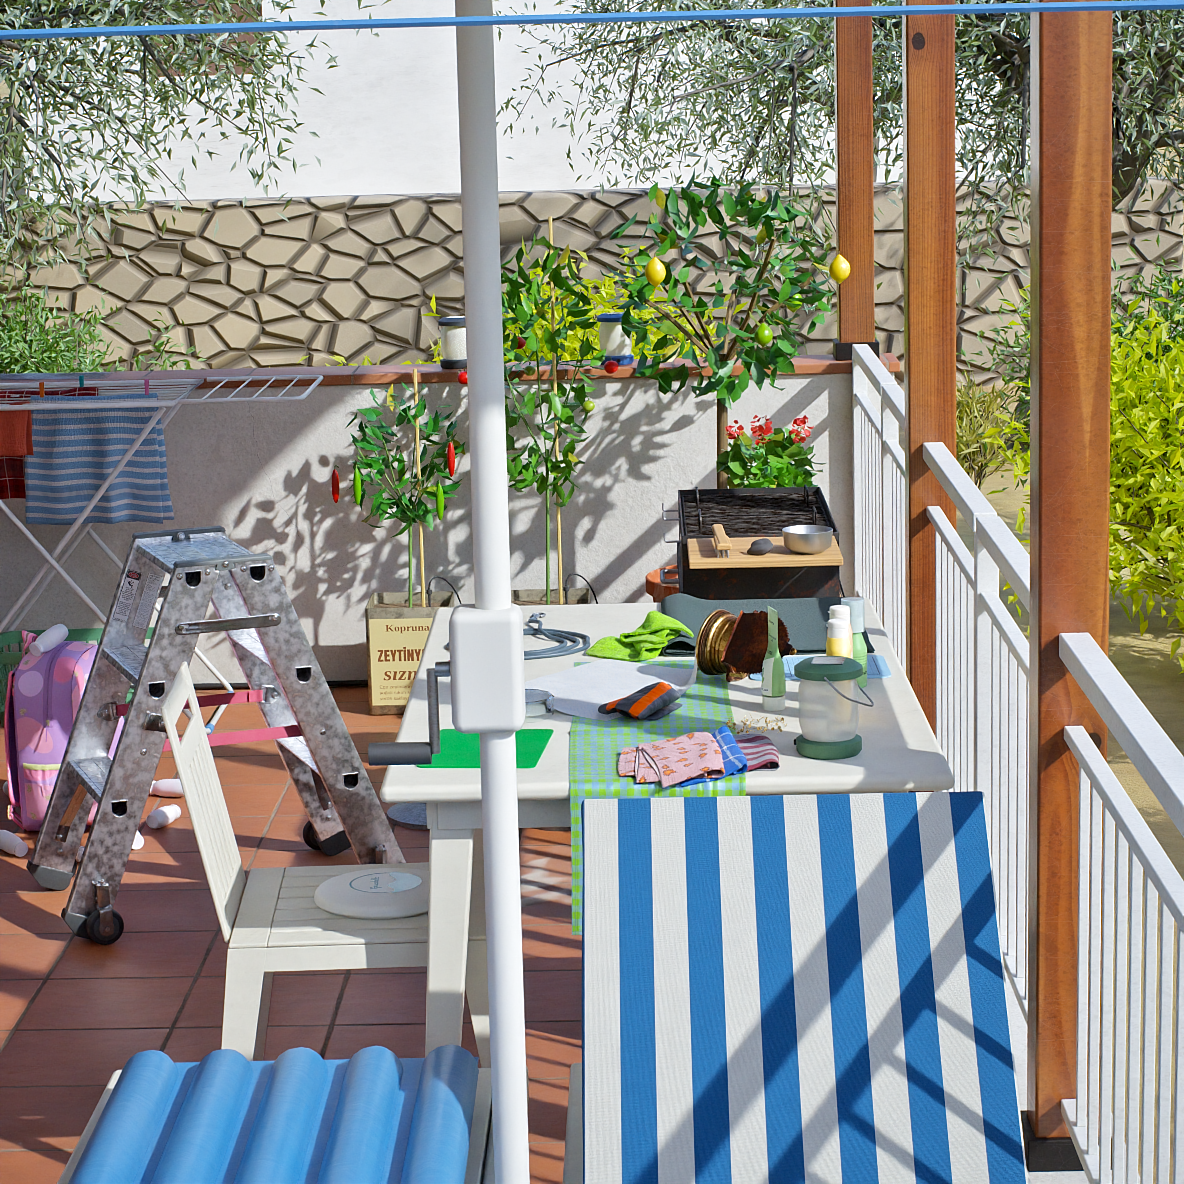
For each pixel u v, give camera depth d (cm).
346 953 439.2
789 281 776.8
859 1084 357.2
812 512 599.4
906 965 368.5
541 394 800.8
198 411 803.1
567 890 613.9
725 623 481.3
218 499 807.8
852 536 806.9
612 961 370.3
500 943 300.1
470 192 285.7
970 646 532.1
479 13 282.3
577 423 802.1
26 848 650.5
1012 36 1173.2
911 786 419.1
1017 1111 353.9
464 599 812.1
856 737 431.5
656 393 800.2
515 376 798.4
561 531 808.0
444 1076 387.6
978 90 1150.9
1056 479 397.7
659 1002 366.0
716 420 801.4
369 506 807.5
